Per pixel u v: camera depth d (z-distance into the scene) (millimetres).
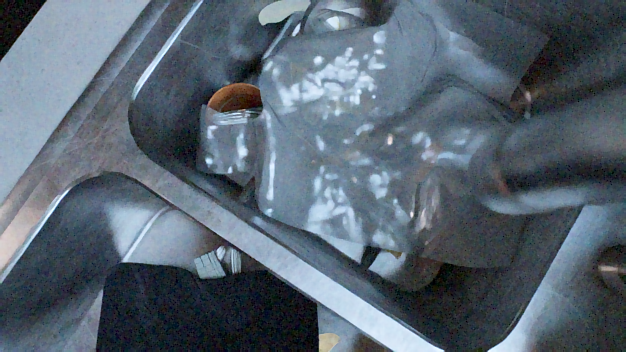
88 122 351
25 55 361
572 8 411
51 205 344
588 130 76
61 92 357
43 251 366
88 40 362
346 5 552
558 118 87
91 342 515
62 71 359
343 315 332
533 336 329
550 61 489
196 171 441
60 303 446
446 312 424
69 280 435
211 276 493
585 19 413
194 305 510
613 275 327
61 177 345
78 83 357
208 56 432
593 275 335
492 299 378
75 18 365
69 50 361
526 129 103
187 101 447
